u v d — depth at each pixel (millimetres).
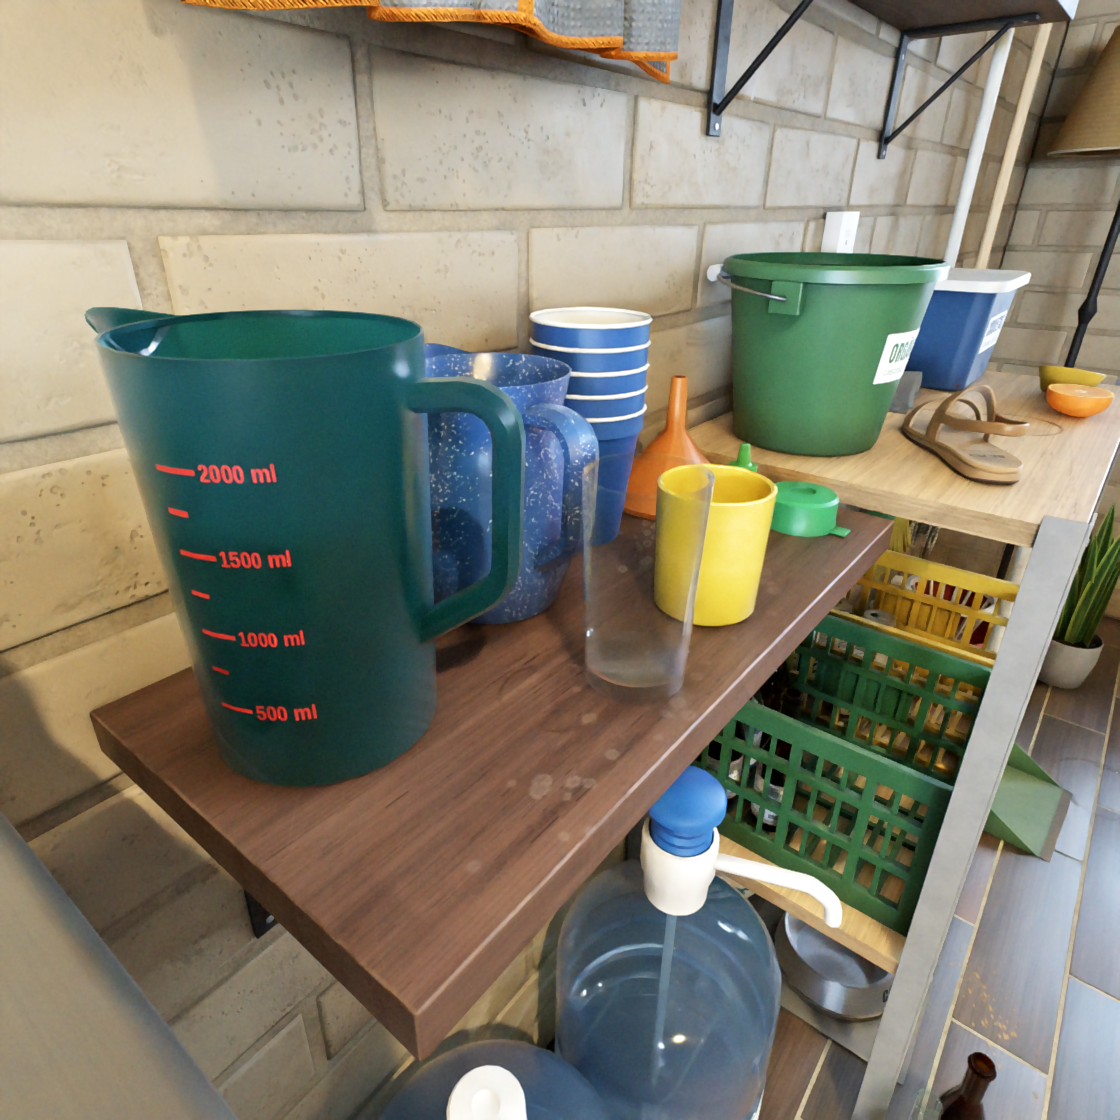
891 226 1307
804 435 785
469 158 529
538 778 378
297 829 346
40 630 393
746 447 598
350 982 301
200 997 556
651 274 753
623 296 725
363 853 334
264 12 398
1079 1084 1100
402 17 373
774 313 724
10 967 127
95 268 366
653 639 499
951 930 1316
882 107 1116
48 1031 118
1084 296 2089
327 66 430
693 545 486
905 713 1138
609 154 649
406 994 276
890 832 887
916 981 881
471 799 364
